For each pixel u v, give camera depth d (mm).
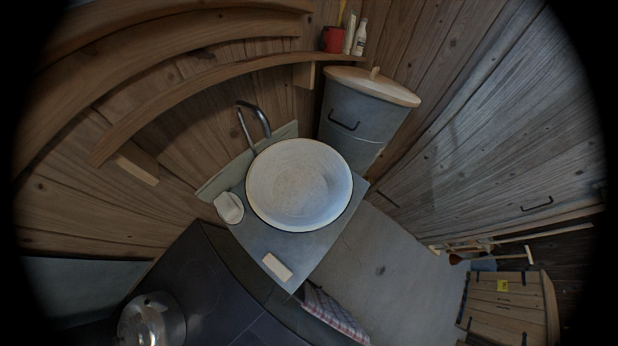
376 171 874
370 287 795
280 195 372
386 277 832
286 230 237
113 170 84
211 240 311
